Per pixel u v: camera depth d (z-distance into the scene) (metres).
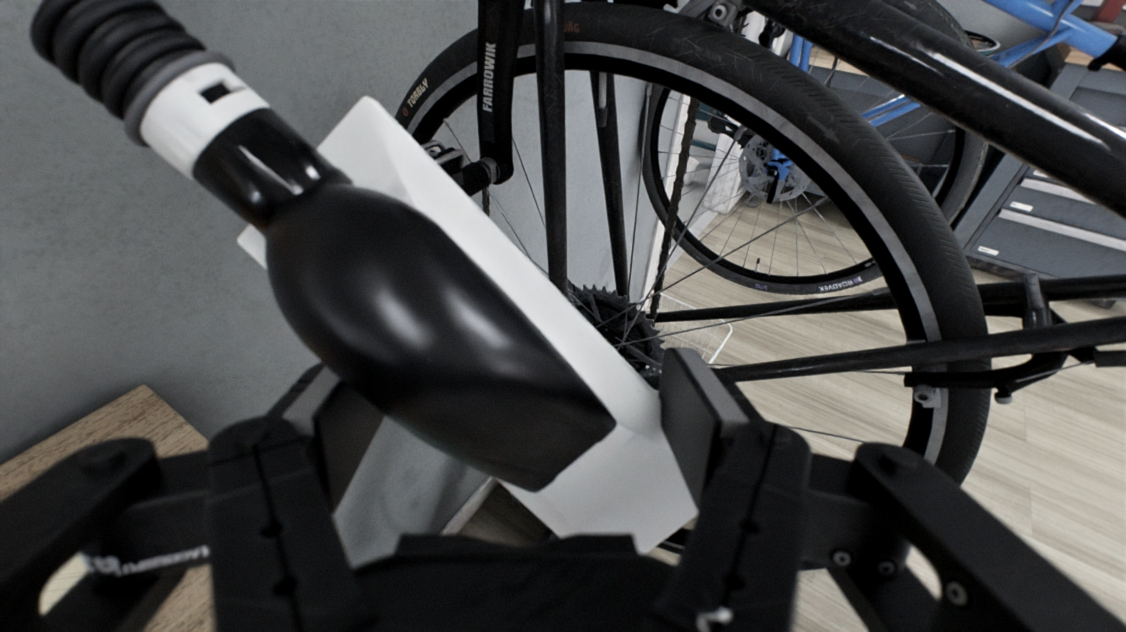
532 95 0.818
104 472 0.070
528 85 0.799
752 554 0.055
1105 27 1.897
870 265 1.095
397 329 0.086
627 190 1.332
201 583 0.339
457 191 0.117
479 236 0.118
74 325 0.419
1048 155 0.250
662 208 1.308
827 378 1.734
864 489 0.080
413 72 0.603
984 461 1.505
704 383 0.106
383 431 0.847
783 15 0.281
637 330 0.539
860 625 1.152
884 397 1.680
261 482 0.063
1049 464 1.508
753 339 1.867
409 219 0.095
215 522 0.056
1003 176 2.018
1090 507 1.406
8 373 0.395
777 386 1.696
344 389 0.099
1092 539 1.335
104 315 0.434
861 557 0.082
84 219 0.396
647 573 0.059
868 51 0.267
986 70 0.250
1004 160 1.989
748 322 1.939
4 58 0.328
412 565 0.059
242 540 0.054
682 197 2.689
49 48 0.084
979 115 0.256
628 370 0.128
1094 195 0.250
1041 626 0.054
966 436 0.355
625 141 1.196
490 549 0.063
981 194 2.090
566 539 0.065
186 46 0.090
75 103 0.365
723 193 2.513
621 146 1.188
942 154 2.596
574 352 0.124
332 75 0.520
